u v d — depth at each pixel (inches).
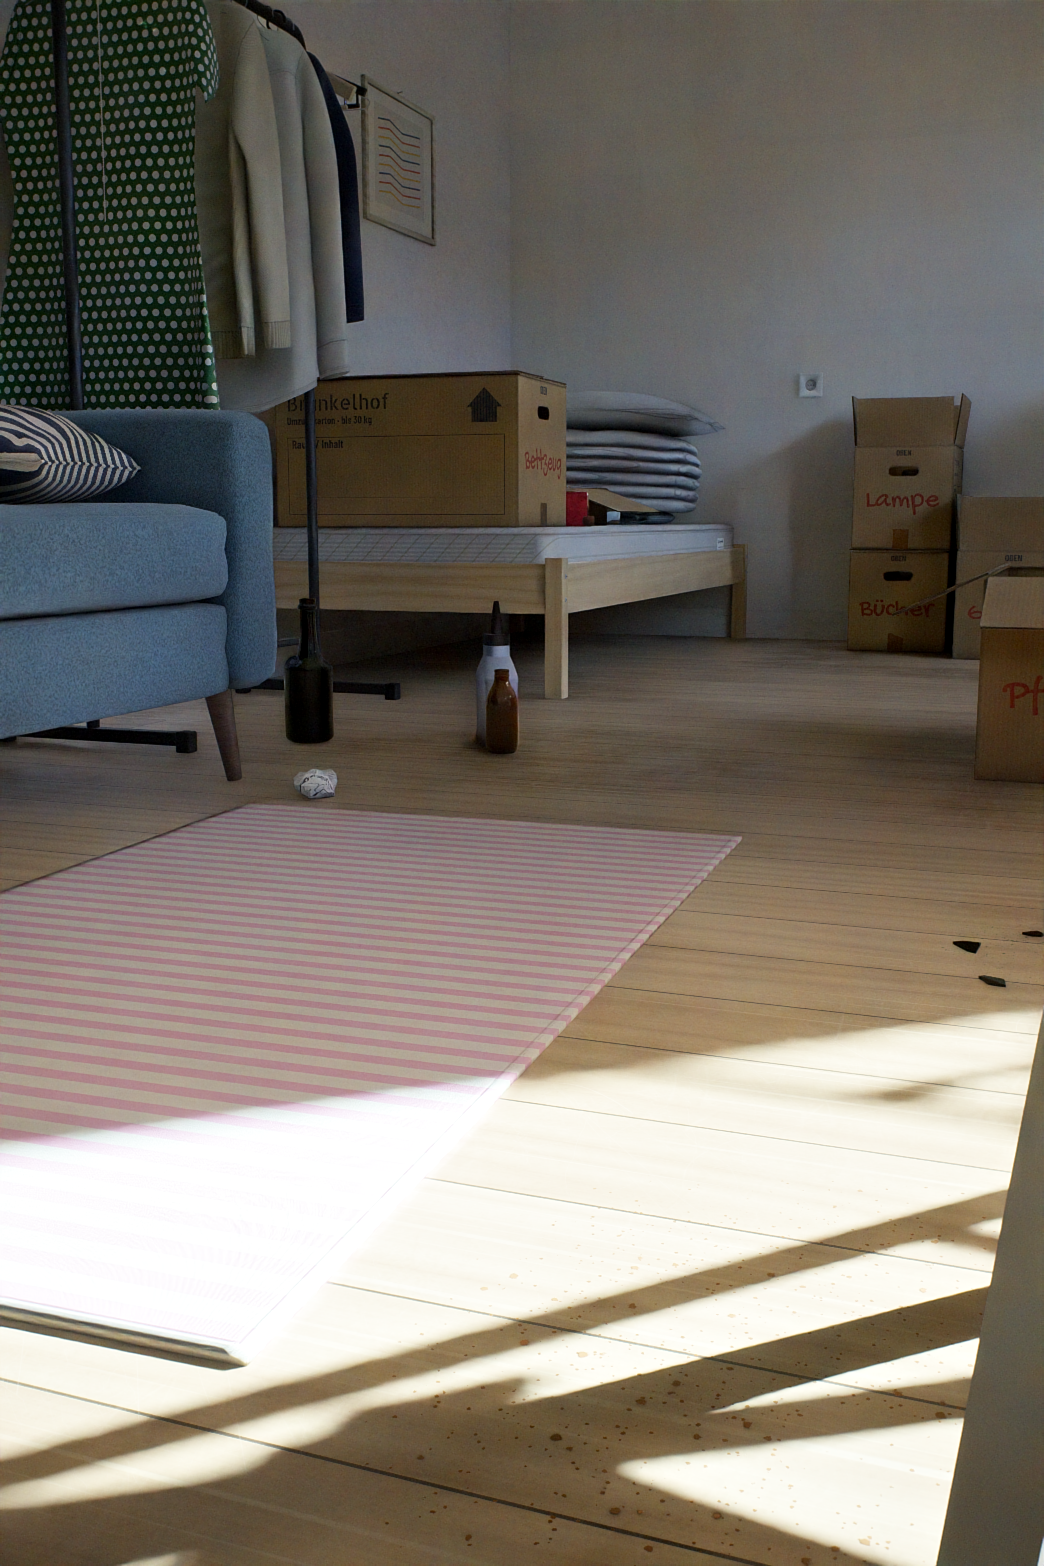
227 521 92.50
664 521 203.65
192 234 108.17
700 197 207.57
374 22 175.27
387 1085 44.89
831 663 176.36
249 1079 45.38
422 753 109.30
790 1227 36.32
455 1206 37.44
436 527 148.12
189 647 89.26
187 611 88.91
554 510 153.43
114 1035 49.24
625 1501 26.21
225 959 57.70
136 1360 30.61
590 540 151.10
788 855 76.27
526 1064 46.75
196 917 63.76
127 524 81.48
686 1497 26.32
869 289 201.63
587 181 212.74
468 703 138.66
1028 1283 20.66
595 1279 33.85
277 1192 37.78
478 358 209.73
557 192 214.50
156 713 131.72
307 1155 39.97
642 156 209.48
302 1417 28.67
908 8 194.52
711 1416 28.69
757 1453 27.56
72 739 112.73
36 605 75.25
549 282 216.97
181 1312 32.08
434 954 58.34
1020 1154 20.46
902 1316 32.28
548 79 212.42
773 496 210.46
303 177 119.30
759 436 209.84
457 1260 34.72
